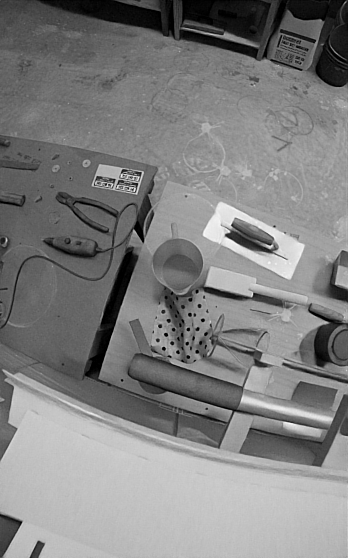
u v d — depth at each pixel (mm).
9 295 807
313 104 1804
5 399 487
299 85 1819
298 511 135
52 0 1895
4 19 1879
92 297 807
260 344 876
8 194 808
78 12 1886
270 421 856
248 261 897
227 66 1828
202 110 1789
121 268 1497
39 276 812
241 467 135
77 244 777
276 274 894
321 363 871
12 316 802
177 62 1831
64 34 1867
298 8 1512
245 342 877
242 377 868
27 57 1849
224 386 381
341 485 145
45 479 123
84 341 797
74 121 1786
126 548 109
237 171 1751
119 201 830
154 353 874
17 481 118
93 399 700
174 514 126
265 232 830
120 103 1796
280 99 1803
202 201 912
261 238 827
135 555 108
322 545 124
